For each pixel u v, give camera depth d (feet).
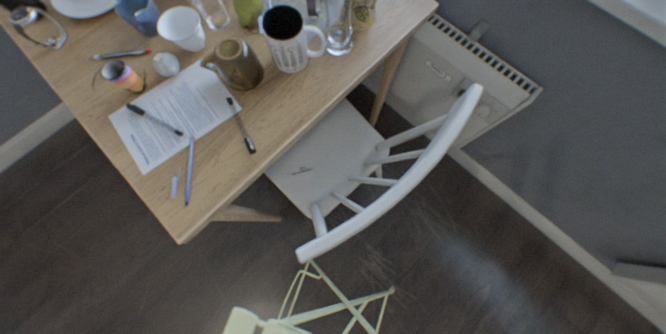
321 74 1.657
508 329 3.363
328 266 3.592
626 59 1.635
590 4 1.570
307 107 1.592
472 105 1.193
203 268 3.596
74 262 3.630
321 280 3.543
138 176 1.476
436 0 2.301
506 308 3.432
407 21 1.771
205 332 3.377
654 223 2.333
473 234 3.699
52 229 3.759
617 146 2.073
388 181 1.417
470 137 2.921
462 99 1.278
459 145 3.185
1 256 3.659
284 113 1.582
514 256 3.613
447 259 3.607
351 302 2.214
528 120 2.517
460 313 3.419
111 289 3.529
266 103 1.602
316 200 2.363
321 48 1.577
